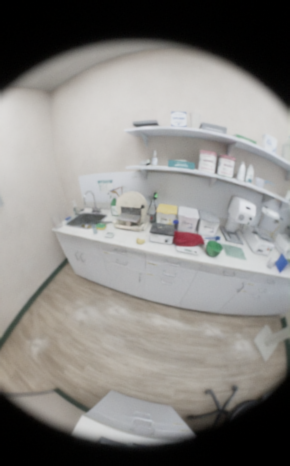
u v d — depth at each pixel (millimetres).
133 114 730
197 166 866
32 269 1258
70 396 428
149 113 693
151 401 472
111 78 473
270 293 653
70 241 1158
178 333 1041
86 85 534
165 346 940
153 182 1095
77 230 1071
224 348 784
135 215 1035
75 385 547
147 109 670
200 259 731
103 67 362
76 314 1219
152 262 921
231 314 1091
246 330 857
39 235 1325
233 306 924
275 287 598
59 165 1281
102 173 1196
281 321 697
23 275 1117
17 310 971
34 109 551
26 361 577
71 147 1082
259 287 675
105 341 992
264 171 593
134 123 664
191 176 935
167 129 616
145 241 905
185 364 752
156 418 206
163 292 1122
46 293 1405
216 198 957
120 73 424
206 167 712
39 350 751
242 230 997
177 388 556
